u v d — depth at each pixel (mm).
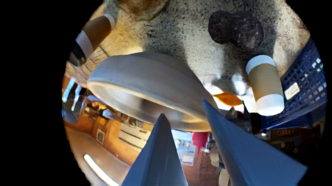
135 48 143
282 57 102
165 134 53
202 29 107
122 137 1864
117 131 1928
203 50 144
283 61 108
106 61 50
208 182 1446
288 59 97
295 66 92
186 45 139
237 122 226
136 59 57
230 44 122
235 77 194
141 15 79
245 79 192
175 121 291
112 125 1996
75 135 794
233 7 64
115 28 87
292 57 88
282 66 119
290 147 930
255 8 53
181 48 146
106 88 127
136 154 1697
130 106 229
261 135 1543
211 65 176
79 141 791
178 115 284
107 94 138
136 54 82
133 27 97
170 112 291
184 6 74
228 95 235
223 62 162
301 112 79
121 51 146
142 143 1853
